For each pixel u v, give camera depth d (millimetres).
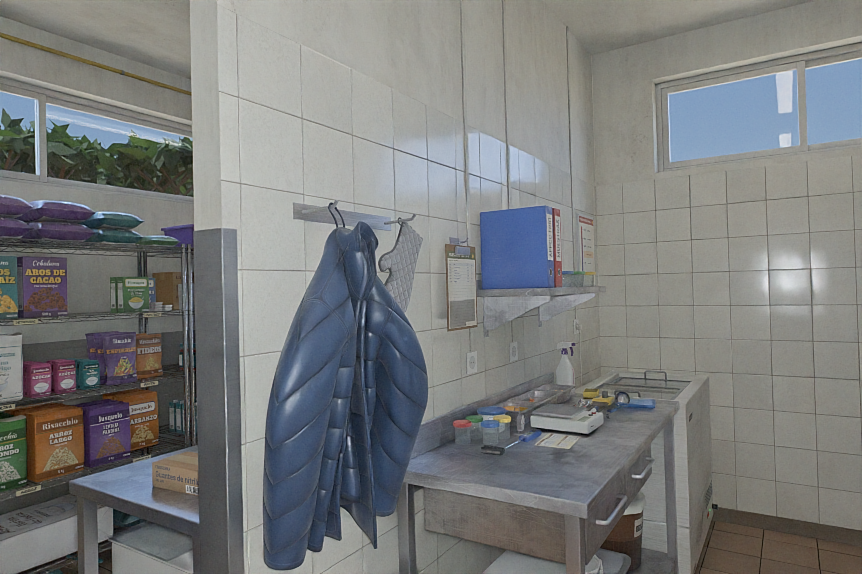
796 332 3168
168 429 3807
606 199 3733
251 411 1321
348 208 1635
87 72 3429
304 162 1490
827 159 3089
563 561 1484
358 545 1629
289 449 1172
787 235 3190
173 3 2970
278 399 1162
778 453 3217
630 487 1873
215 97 1276
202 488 1302
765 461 3251
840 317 3060
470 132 2286
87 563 1662
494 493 1537
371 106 1740
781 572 2769
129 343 3113
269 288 1377
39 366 2735
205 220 1297
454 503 1662
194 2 1316
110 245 3010
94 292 3427
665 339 3539
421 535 1904
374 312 1408
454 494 1662
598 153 3763
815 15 3118
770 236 3234
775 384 3223
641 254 3615
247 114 1336
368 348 1423
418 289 1932
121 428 3050
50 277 2778
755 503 3279
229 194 1286
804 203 3146
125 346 3092
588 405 2438
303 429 1181
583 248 3457
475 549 2220
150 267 3732
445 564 2028
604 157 3742
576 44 3517
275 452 1169
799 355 3161
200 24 1304
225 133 1282
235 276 1291
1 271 2606
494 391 2402
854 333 3028
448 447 1929
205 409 1296
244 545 1293
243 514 1293
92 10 3021
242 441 1297
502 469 1681
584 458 1767
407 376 1449
